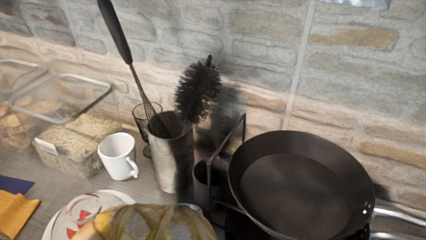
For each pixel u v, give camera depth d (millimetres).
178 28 648
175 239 347
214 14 592
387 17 484
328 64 566
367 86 568
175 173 675
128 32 701
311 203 492
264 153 581
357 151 664
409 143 601
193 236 360
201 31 631
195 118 628
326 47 553
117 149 770
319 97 614
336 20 519
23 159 804
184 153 648
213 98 592
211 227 402
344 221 464
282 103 659
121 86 822
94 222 394
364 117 609
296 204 491
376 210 435
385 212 427
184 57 685
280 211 480
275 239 524
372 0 326
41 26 809
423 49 490
